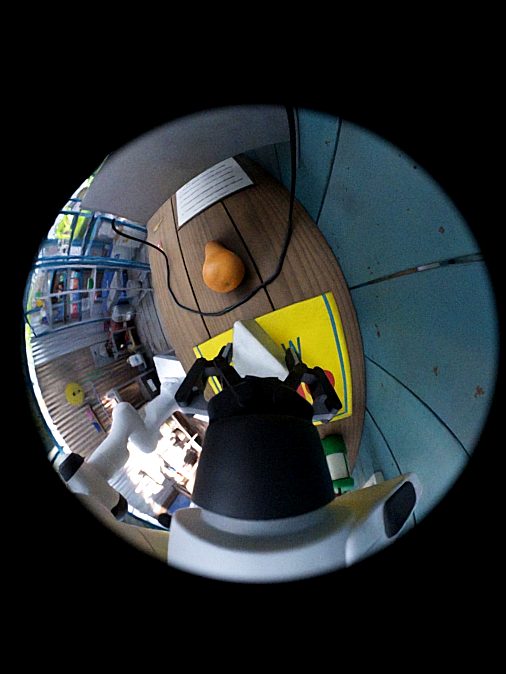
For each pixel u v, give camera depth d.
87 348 0.801
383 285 0.086
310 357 0.206
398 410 0.090
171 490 0.972
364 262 0.100
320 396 0.102
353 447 0.242
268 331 0.212
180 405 0.075
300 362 0.137
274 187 0.130
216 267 0.142
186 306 0.241
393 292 0.075
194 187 0.146
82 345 0.706
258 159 0.088
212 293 0.220
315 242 0.156
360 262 0.107
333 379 0.205
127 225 0.622
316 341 0.197
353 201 0.051
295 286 0.186
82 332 0.719
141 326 1.549
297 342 0.205
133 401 1.415
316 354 0.202
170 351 0.691
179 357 0.284
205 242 0.195
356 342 0.183
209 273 0.145
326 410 0.087
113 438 0.150
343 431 0.234
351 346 0.187
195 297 0.234
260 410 0.080
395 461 0.065
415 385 0.063
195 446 1.733
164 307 0.258
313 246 0.159
